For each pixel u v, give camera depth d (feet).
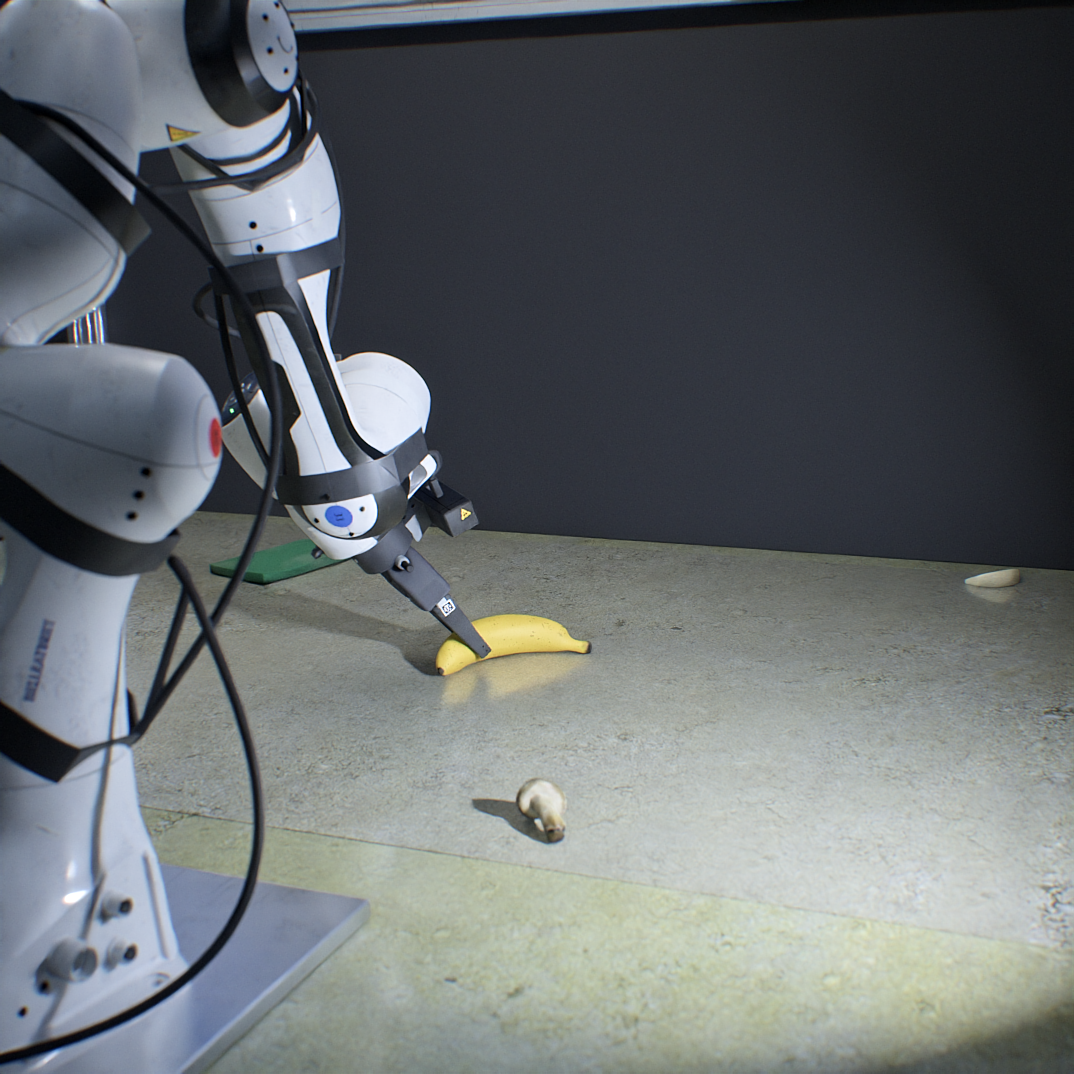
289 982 3.311
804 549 6.490
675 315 6.475
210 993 3.236
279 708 4.953
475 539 6.881
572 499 6.841
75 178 3.140
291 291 4.087
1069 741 4.459
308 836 4.054
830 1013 3.167
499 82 6.539
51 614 3.022
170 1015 3.161
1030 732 4.534
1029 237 5.878
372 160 6.842
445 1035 3.143
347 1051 3.101
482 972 3.371
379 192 6.864
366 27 6.609
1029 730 4.548
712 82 6.201
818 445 6.368
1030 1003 3.175
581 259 6.577
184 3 3.495
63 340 11.418
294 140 4.026
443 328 6.893
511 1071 3.015
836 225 6.142
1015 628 5.438
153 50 3.512
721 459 6.539
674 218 6.384
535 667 5.235
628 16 6.269
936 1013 3.153
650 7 6.099
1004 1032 3.079
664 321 6.499
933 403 6.153
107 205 3.174
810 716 4.718
